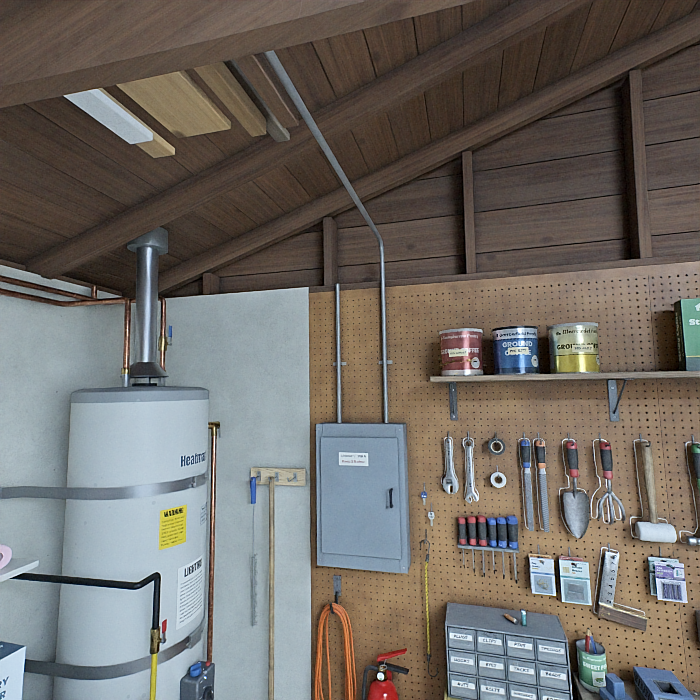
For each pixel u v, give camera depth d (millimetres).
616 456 1606
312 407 1920
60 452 1772
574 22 1503
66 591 1510
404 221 1990
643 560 1561
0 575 1256
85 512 1499
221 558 1972
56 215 1555
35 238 1638
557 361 1538
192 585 1625
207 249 2119
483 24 1353
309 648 1837
